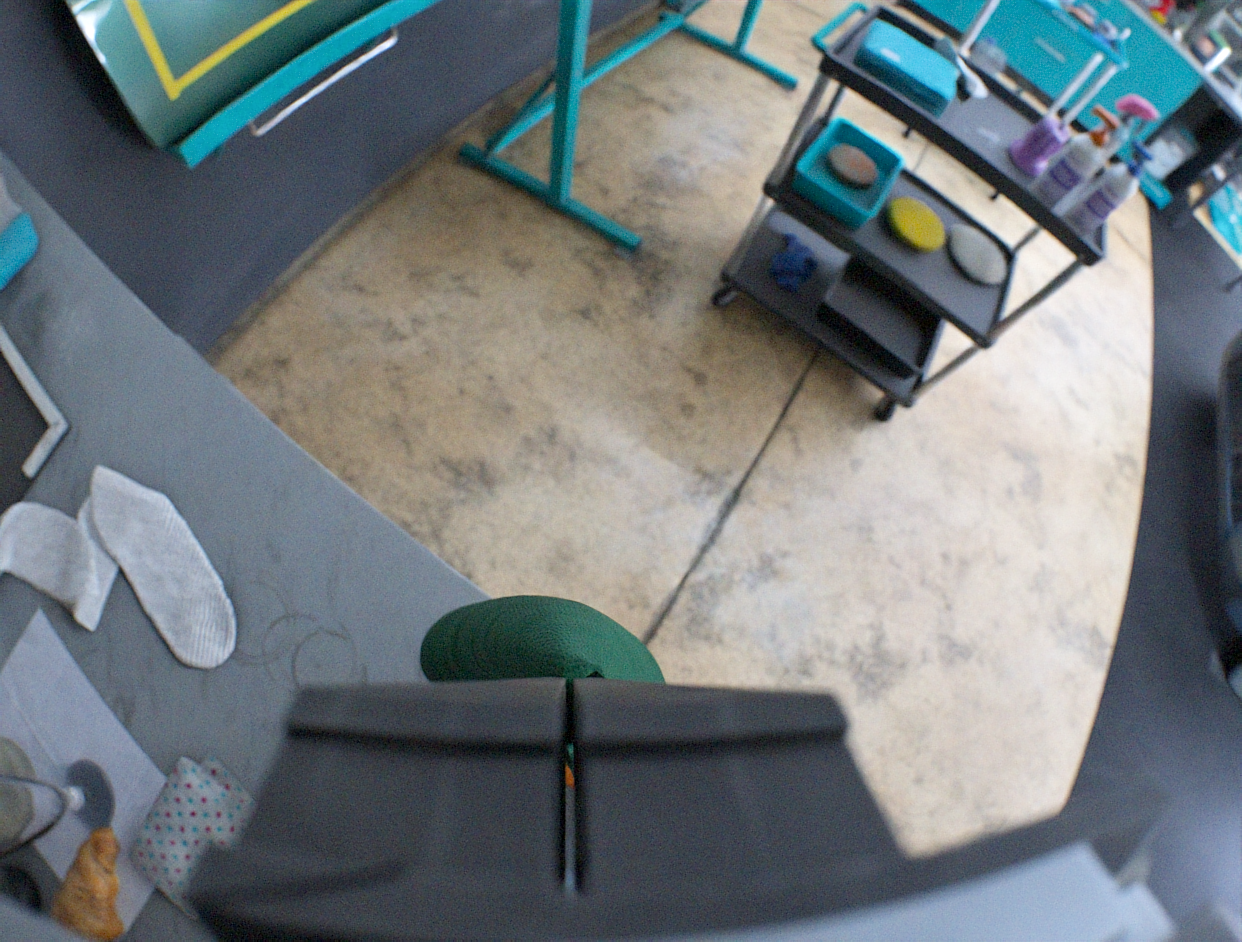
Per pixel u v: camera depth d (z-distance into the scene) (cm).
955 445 164.4
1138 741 143.3
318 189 132.5
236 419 43.5
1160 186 242.8
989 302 122.7
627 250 164.8
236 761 35.2
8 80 45.1
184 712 35.4
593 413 147.2
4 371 39.4
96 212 77.2
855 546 147.8
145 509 38.6
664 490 143.8
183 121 72.5
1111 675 149.0
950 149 86.5
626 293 160.7
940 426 165.5
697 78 201.1
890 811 126.6
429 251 155.0
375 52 100.0
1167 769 141.7
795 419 156.8
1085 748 139.6
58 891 24.6
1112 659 150.9
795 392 160.2
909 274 119.9
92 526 37.7
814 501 149.8
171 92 66.5
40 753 30.7
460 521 133.0
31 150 56.8
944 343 176.9
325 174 131.2
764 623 137.3
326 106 115.8
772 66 206.5
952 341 178.0
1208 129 219.3
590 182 172.6
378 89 126.8
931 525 154.0
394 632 40.8
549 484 139.5
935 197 131.4
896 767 130.6
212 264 114.7
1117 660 151.2
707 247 171.3
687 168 181.7
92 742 32.5
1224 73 174.7
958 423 167.3
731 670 132.4
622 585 134.7
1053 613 152.5
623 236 161.7
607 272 162.0
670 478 145.1
